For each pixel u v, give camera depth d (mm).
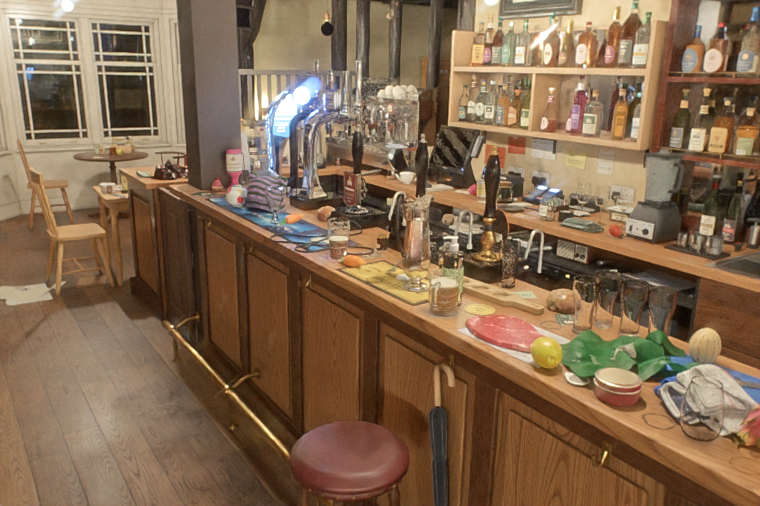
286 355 3088
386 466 1784
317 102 3838
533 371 1644
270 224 3084
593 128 3631
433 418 2046
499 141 4534
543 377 1614
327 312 2679
